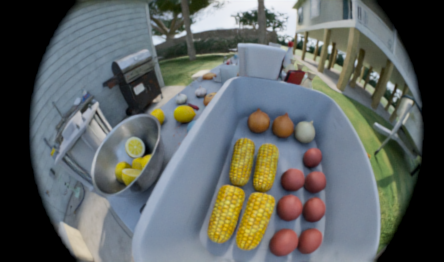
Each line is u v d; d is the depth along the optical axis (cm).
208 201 18.4
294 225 13.9
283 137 27.8
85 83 70.1
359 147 11.1
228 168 24.5
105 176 14.9
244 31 482.6
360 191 7.6
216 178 21.6
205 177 17.6
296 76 28.1
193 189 14.3
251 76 31.2
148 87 166.7
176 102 44.3
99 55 76.4
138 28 123.6
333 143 19.7
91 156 34.4
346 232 5.6
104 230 35.7
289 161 24.4
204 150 17.1
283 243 9.7
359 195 7.4
